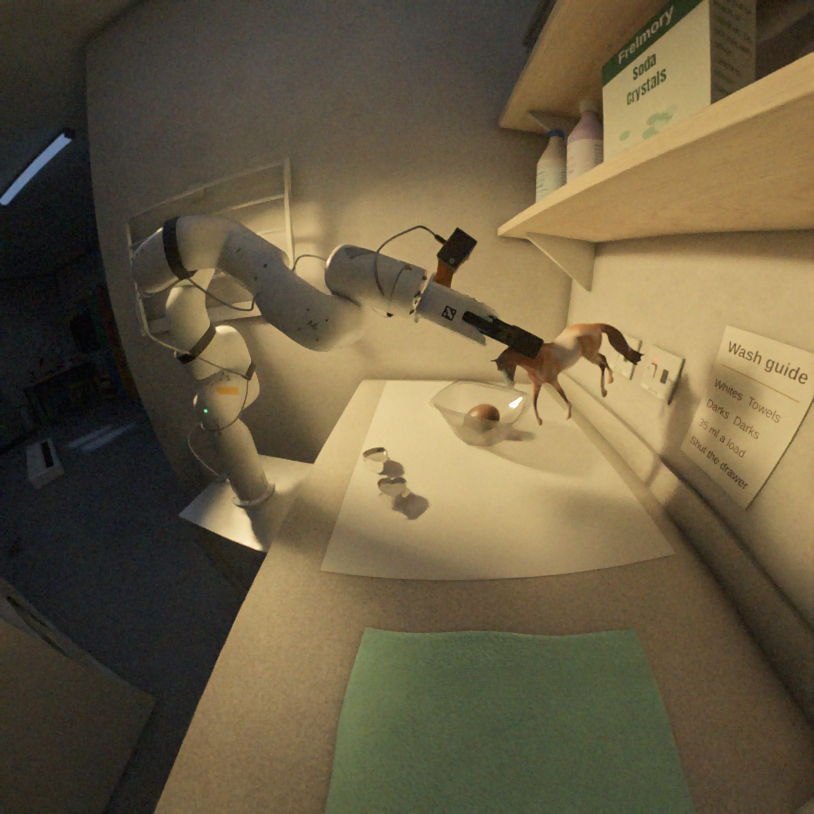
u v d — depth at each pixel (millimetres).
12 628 202
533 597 258
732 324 227
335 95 461
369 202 622
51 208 987
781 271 142
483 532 347
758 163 71
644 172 153
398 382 839
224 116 466
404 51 389
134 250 659
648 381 409
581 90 285
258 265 323
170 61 329
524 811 83
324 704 166
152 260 279
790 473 149
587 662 180
